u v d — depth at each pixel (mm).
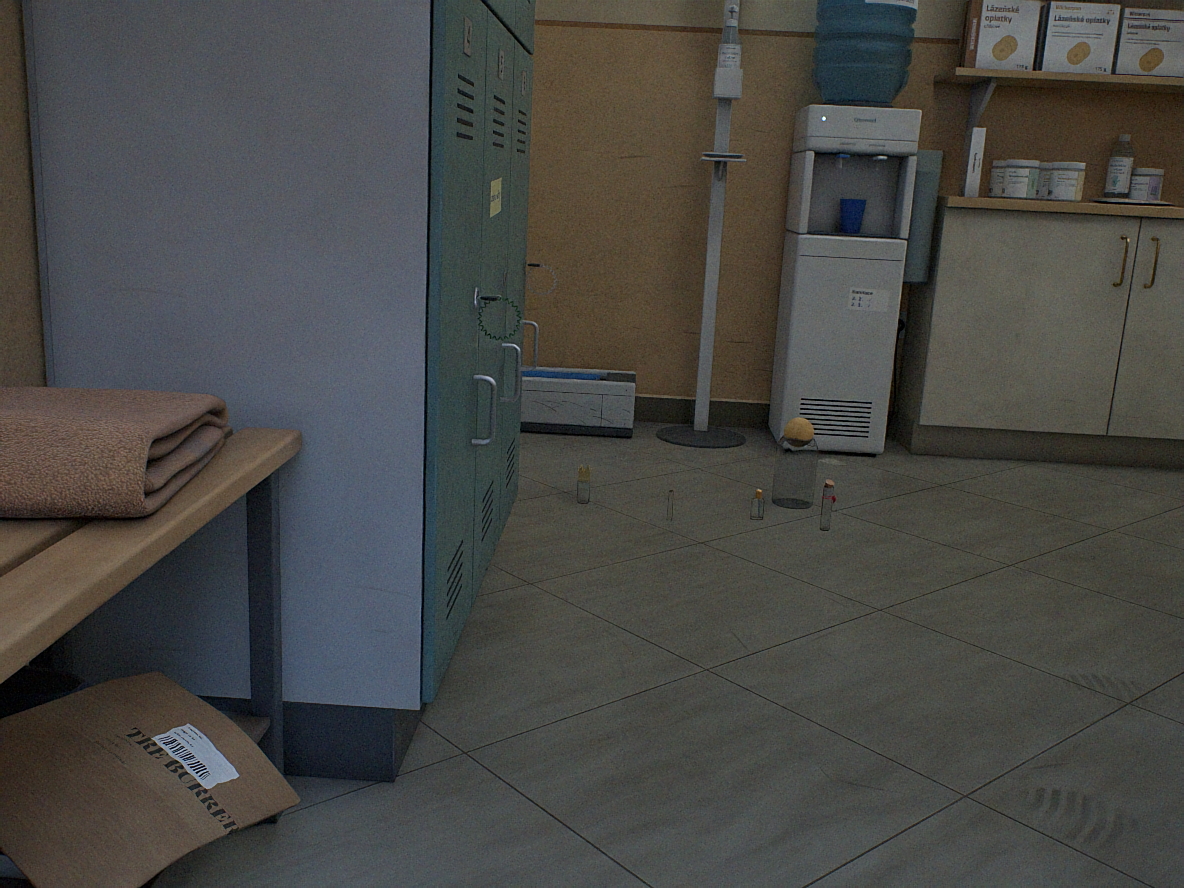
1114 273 3091
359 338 1257
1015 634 1960
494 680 1679
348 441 1285
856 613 2021
